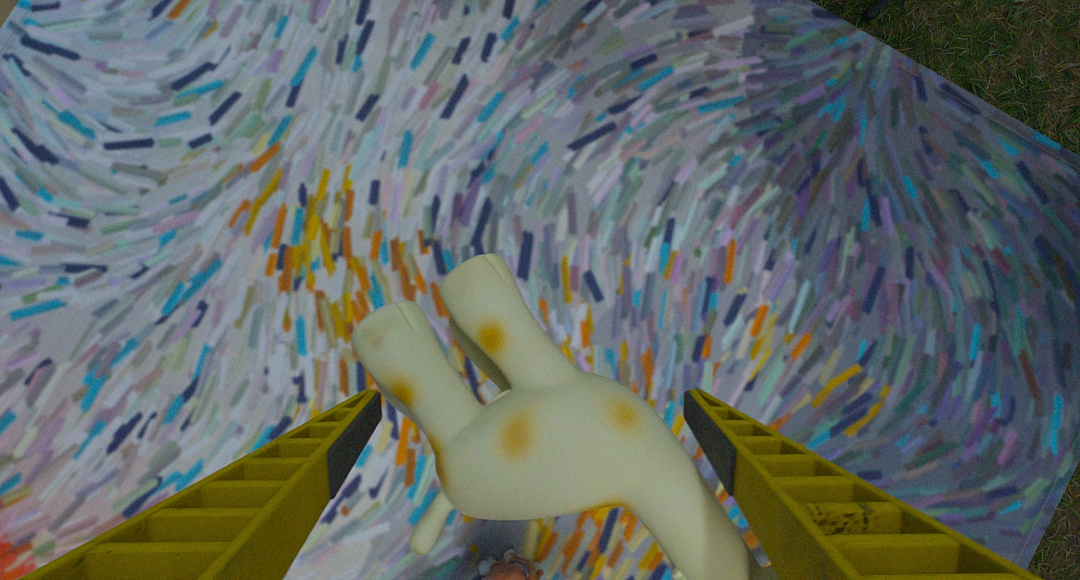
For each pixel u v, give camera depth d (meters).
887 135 0.411
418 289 0.394
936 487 0.399
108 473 0.380
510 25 0.406
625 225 0.401
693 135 0.406
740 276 0.402
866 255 0.406
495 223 0.398
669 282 0.400
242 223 0.392
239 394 0.386
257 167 0.394
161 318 0.387
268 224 0.392
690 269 0.401
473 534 0.386
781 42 0.412
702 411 0.150
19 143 0.389
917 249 0.407
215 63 0.397
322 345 0.389
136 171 0.391
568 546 0.388
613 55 0.407
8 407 0.380
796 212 0.406
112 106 0.393
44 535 0.377
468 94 0.402
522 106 0.403
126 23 0.396
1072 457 0.403
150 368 0.385
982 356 0.405
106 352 0.384
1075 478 1.188
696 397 0.160
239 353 0.387
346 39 0.401
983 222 0.410
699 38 0.410
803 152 0.408
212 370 0.386
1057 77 1.246
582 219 0.400
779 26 0.412
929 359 0.403
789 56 0.412
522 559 0.345
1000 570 0.085
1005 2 1.251
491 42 0.404
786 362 0.400
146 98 0.394
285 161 0.395
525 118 0.402
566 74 0.405
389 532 0.384
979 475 0.400
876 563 0.090
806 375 0.400
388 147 0.398
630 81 0.406
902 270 0.406
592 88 0.405
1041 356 0.406
